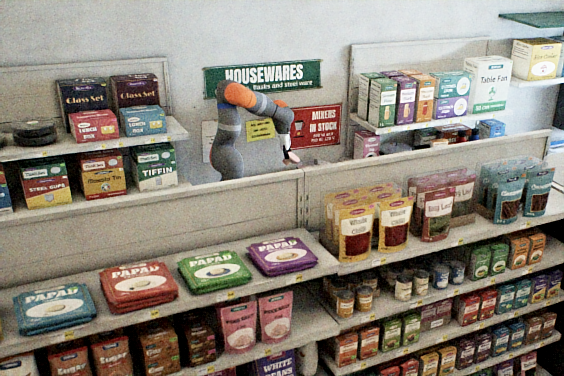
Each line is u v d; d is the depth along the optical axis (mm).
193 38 3849
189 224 2174
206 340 2040
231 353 2130
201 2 3780
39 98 3545
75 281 1999
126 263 2119
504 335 2877
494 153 2773
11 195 3610
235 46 4001
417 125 4504
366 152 4632
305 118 4475
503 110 4912
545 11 5171
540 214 2691
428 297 2514
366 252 2289
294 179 2310
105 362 1891
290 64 4238
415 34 4637
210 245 2253
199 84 3991
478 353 2835
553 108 5722
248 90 3804
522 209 2713
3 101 3462
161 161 3734
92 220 1996
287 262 2109
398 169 2537
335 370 2435
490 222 2612
